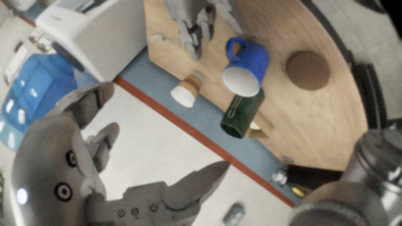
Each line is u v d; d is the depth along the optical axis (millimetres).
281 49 184
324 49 114
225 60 316
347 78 107
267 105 357
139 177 530
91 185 63
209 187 70
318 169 420
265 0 121
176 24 287
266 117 410
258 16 157
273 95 306
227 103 506
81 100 86
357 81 234
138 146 540
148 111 557
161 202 58
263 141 574
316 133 277
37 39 464
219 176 76
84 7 276
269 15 142
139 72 564
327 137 248
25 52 442
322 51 120
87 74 525
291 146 434
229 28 220
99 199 56
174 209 57
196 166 569
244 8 159
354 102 118
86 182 57
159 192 63
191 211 56
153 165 543
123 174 521
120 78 549
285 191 638
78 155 59
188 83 419
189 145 571
